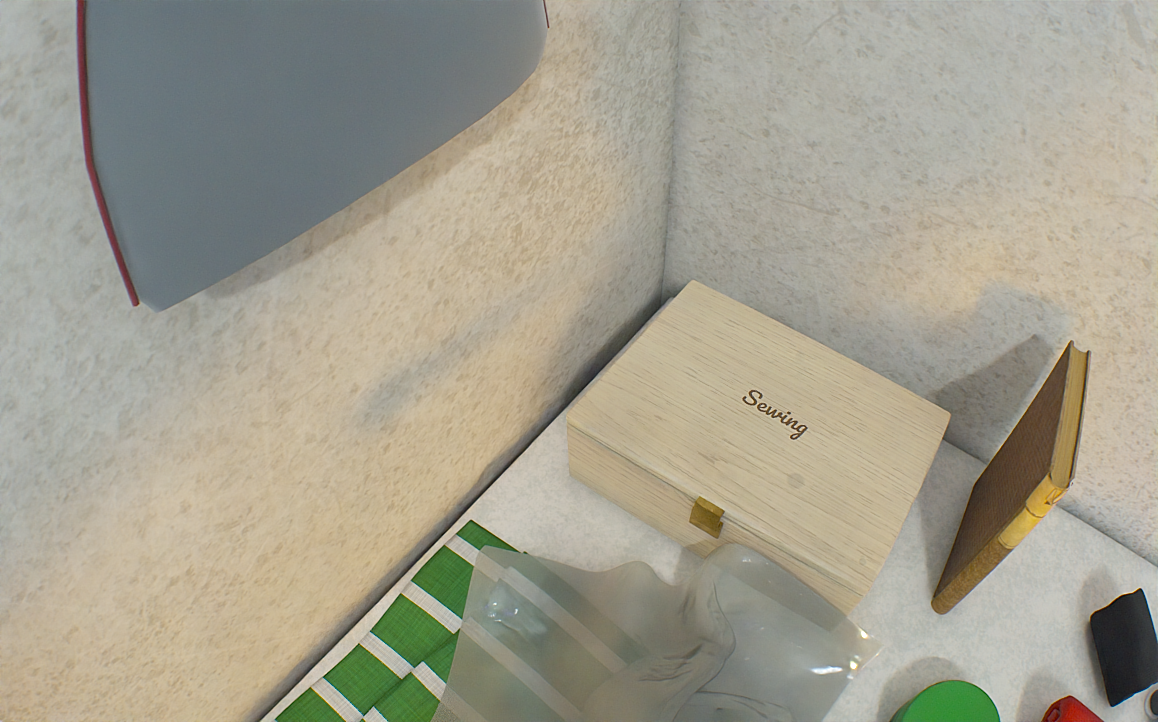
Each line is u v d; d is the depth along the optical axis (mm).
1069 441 343
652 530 527
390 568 511
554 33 382
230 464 329
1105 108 312
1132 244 348
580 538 525
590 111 451
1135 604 387
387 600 492
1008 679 418
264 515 367
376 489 451
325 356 357
